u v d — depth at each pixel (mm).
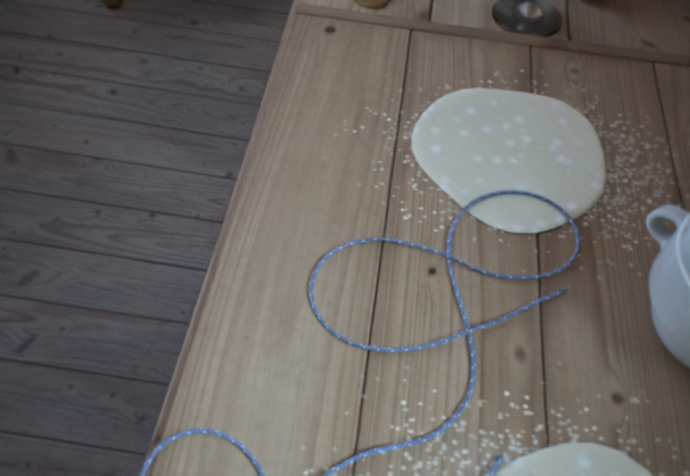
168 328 1401
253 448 419
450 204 550
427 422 436
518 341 477
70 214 1563
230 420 429
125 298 1438
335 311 482
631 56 683
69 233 1531
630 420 447
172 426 424
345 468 415
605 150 599
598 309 498
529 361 468
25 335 1372
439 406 444
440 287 500
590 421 444
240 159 1703
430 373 457
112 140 1713
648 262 527
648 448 436
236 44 1976
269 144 578
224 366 451
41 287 1442
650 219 475
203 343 460
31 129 1717
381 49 666
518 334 480
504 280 508
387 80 639
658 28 752
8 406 1282
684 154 602
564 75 659
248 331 468
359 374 453
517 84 647
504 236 533
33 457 1228
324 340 467
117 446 1249
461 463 421
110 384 1320
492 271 512
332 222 531
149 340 1382
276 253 509
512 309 493
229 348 459
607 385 461
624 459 427
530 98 631
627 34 742
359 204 544
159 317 1415
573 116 619
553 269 517
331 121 601
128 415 1285
